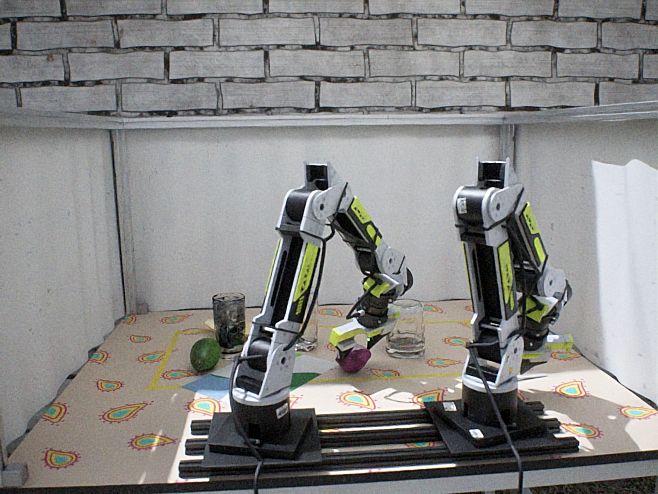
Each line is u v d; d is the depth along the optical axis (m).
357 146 1.779
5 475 0.876
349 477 0.923
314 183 1.069
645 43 1.858
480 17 1.803
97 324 1.505
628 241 1.195
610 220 1.272
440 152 1.801
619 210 1.239
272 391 0.951
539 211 1.624
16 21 1.696
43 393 1.156
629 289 1.194
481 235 0.915
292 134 1.752
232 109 1.793
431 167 1.808
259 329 0.995
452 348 1.458
